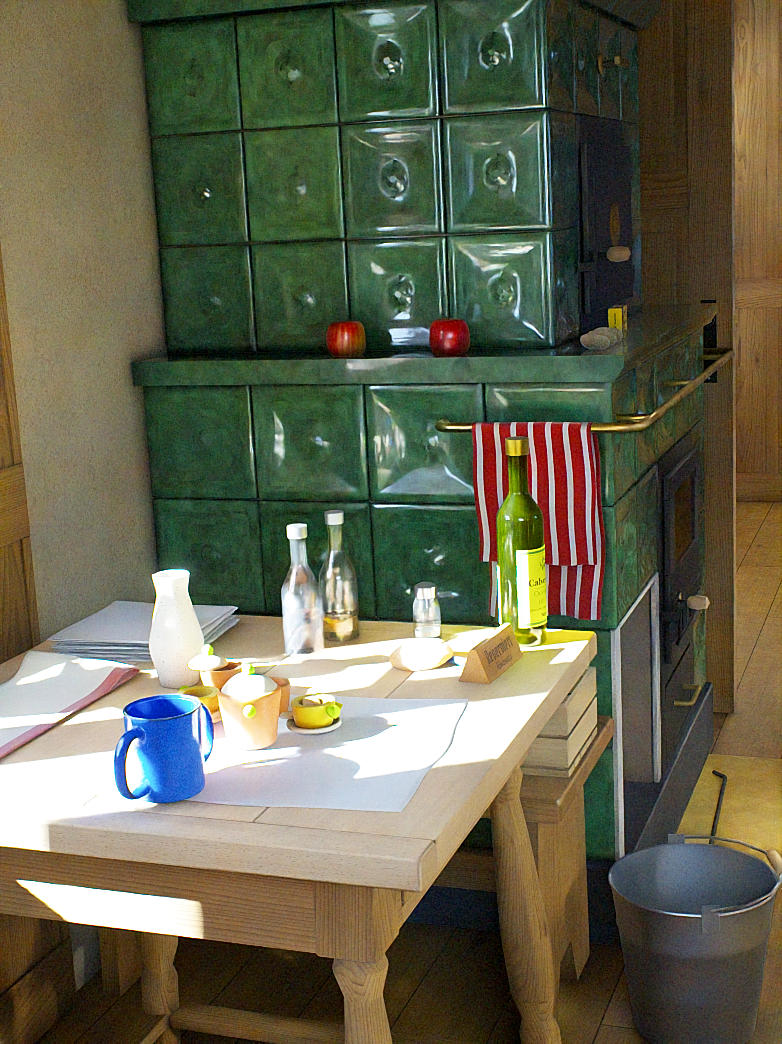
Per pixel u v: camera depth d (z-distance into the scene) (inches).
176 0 111.55
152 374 114.21
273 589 115.93
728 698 159.45
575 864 105.98
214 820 62.20
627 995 105.12
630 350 104.78
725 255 150.15
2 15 98.23
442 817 61.33
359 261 112.79
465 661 80.96
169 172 116.44
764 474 265.87
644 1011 98.71
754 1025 99.44
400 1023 103.01
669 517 123.41
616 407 108.31
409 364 107.26
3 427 98.31
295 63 111.56
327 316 114.80
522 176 107.77
